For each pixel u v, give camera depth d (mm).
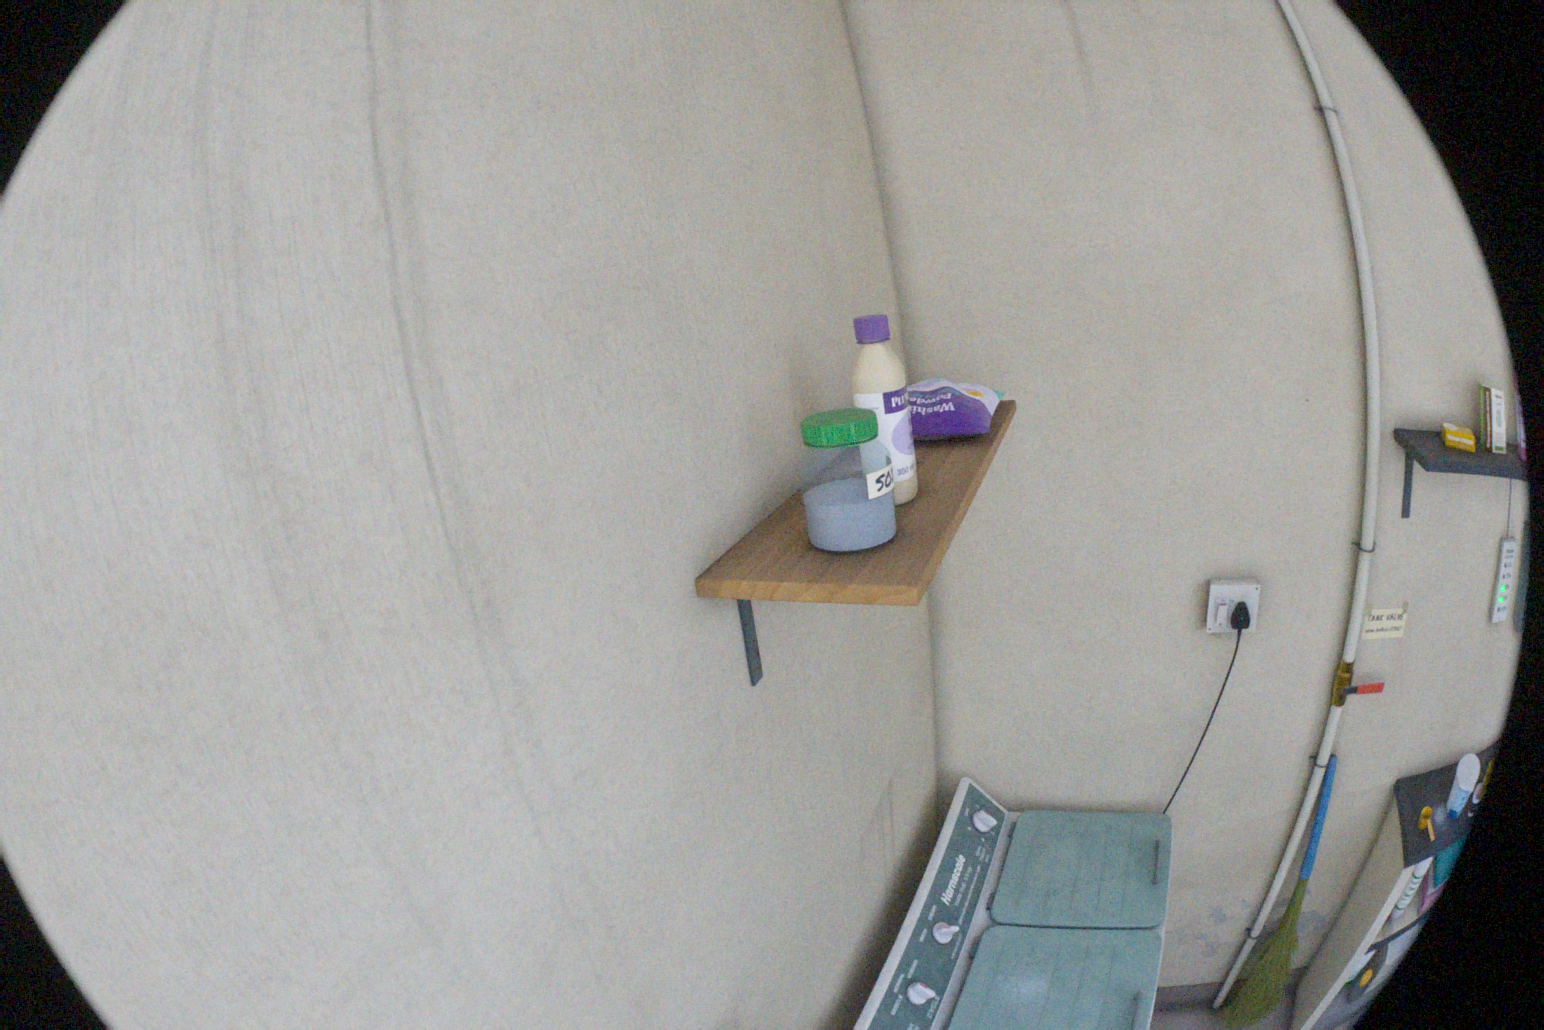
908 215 1264
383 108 381
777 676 875
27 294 189
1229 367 1097
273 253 331
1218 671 1273
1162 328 1134
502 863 485
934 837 1652
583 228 565
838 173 1073
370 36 358
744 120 803
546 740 533
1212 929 1437
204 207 285
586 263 570
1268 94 860
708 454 737
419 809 424
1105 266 1144
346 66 348
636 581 635
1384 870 994
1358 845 1177
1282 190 928
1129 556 1295
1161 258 1092
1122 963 1026
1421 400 892
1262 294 1021
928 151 1204
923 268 1288
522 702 513
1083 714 1435
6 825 154
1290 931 1224
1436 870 855
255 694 329
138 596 269
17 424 197
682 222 691
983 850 1396
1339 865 1215
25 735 191
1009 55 1070
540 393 530
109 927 208
